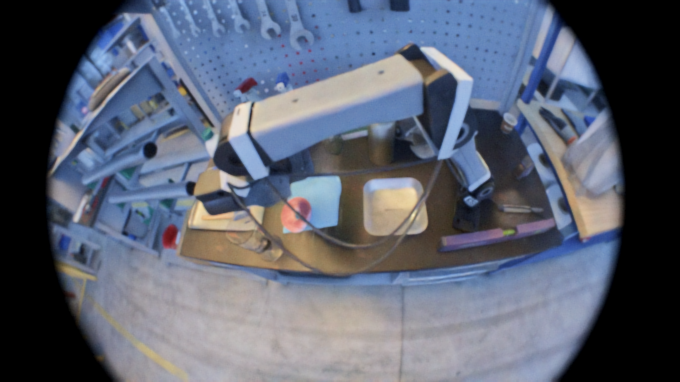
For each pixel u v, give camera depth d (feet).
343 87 0.624
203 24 1.348
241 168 0.739
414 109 0.636
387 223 1.679
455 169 1.847
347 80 0.638
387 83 0.567
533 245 1.312
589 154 1.132
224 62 1.807
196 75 1.891
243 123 0.632
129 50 4.615
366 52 1.766
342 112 0.611
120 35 3.630
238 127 0.626
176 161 3.337
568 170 1.458
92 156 2.948
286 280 3.821
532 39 1.083
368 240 1.683
